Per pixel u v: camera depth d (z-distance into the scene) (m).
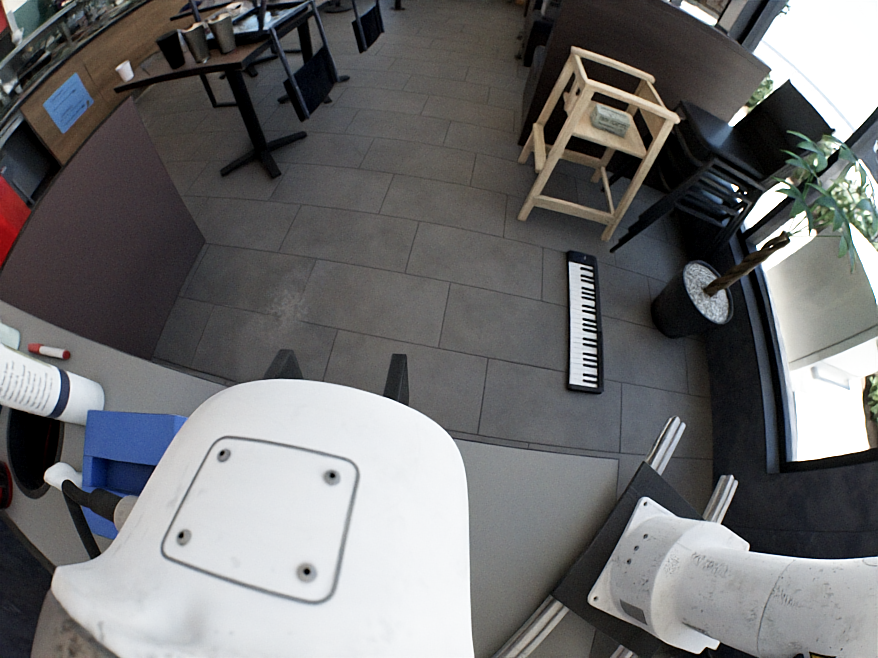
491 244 1.469
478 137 1.764
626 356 1.337
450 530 0.051
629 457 1.176
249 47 0.790
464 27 2.535
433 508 0.052
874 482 0.418
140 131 0.677
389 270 1.366
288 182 1.505
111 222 0.704
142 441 0.198
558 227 1.557
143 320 1.007
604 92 0.885
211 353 1.154
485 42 2.403
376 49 2.166
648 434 1.218
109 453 0.188
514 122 1.873
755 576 0.135
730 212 1.084
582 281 1.423
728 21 1.021
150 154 0.770
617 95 0.881
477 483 0.316
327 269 1.339
